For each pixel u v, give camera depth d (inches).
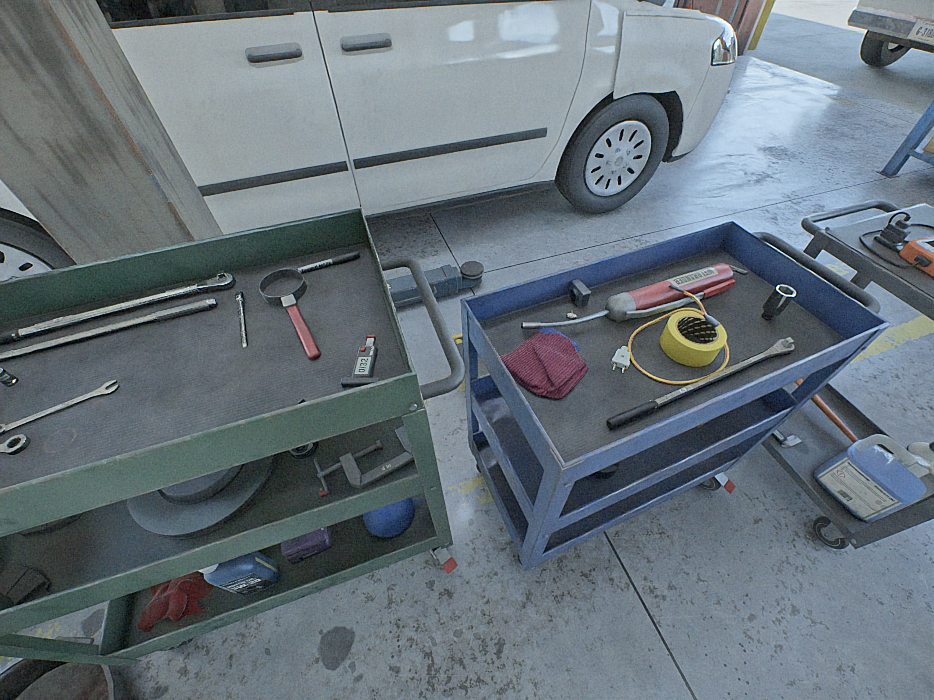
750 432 38.53
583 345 33.42
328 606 45.45
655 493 48.08
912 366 66.67
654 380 30.90
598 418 28.76
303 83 59.20
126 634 38.45
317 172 68.78
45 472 20.58
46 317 28.57
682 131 89.73
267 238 30.90
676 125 90.71
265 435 20.02
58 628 44.05
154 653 42.57
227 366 25.19
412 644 42.98
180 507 30.03
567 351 32.10
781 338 33.55
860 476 43.23
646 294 34.27
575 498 36.48
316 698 40.04
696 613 44.30
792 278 36.16
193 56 53.40
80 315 27.61
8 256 62.70
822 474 47.35
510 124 74.62
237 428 18.94
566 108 76.08
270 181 67.21
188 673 41.42
